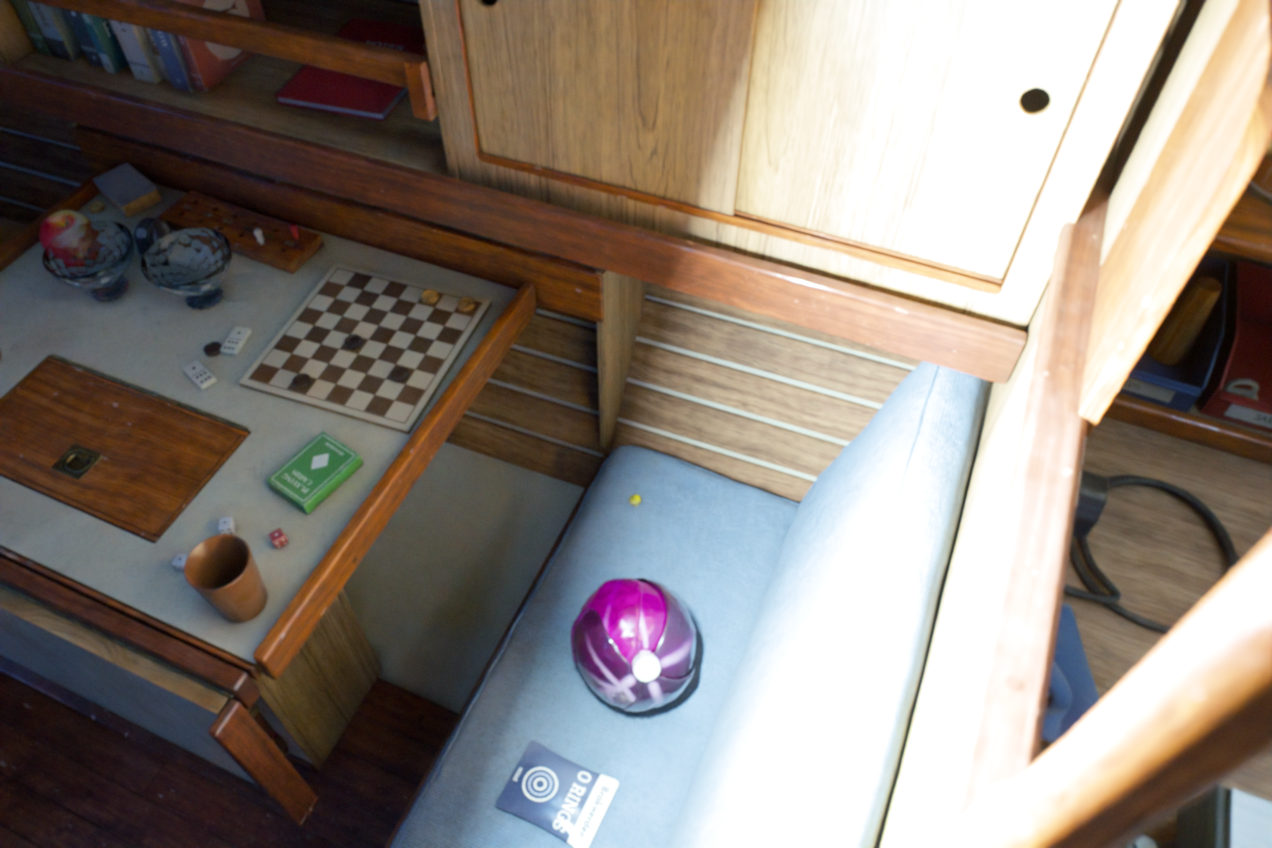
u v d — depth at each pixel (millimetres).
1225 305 937
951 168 794
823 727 741
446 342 1237
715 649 1200
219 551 971
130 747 1631
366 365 1213
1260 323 1019
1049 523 578
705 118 848
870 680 751
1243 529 854
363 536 1052
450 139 989
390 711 1668
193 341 1258
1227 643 232
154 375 1219
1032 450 615
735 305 947
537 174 977
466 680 1673
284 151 1061
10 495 1099
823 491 1160
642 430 1532
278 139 1054
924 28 717
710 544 1297
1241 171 474
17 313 1300
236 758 988
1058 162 734
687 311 1451
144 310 1299
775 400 1442
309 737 1529
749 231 916
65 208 1427
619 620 1063
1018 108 732
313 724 1528
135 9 1037
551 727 1141
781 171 868
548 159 962
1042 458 610
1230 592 234
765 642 1042
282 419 1167
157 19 1035
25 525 1071
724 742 975
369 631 1725
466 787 1097
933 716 672
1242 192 742
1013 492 597
